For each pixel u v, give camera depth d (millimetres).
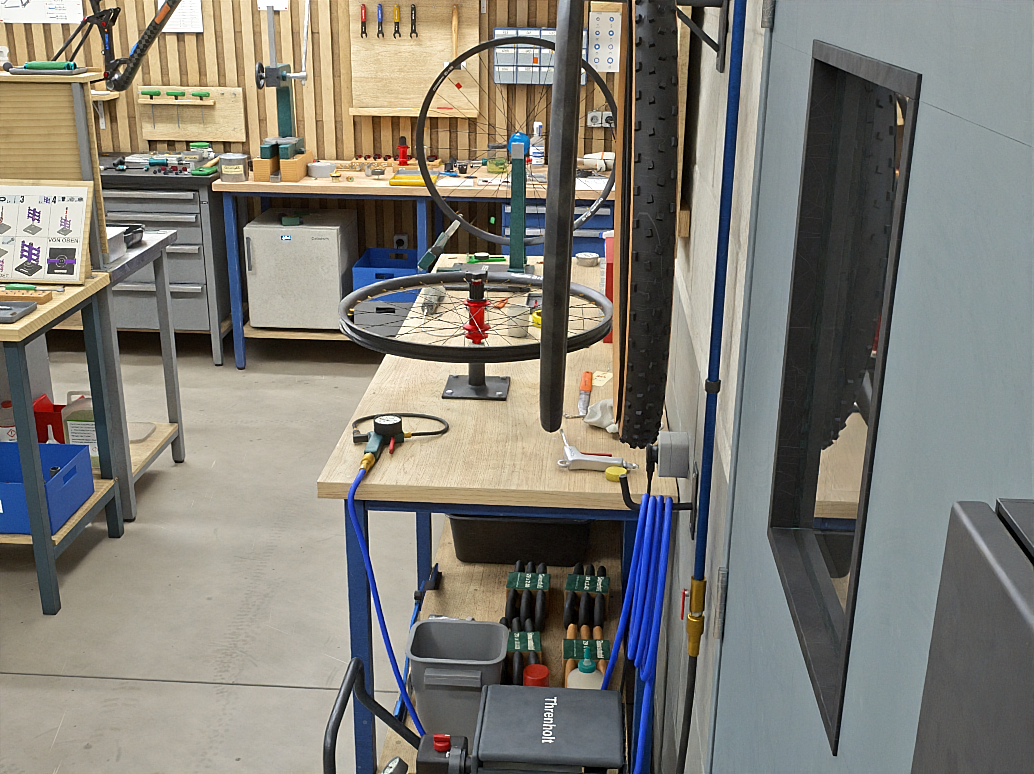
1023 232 510
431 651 2627
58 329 6095
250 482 4318
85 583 3604
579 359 2951
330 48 5616
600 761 1959
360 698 2215
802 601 1014
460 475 2272
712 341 1512
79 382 5329
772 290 1198
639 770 1967
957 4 614
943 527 609
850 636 804
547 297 1477
